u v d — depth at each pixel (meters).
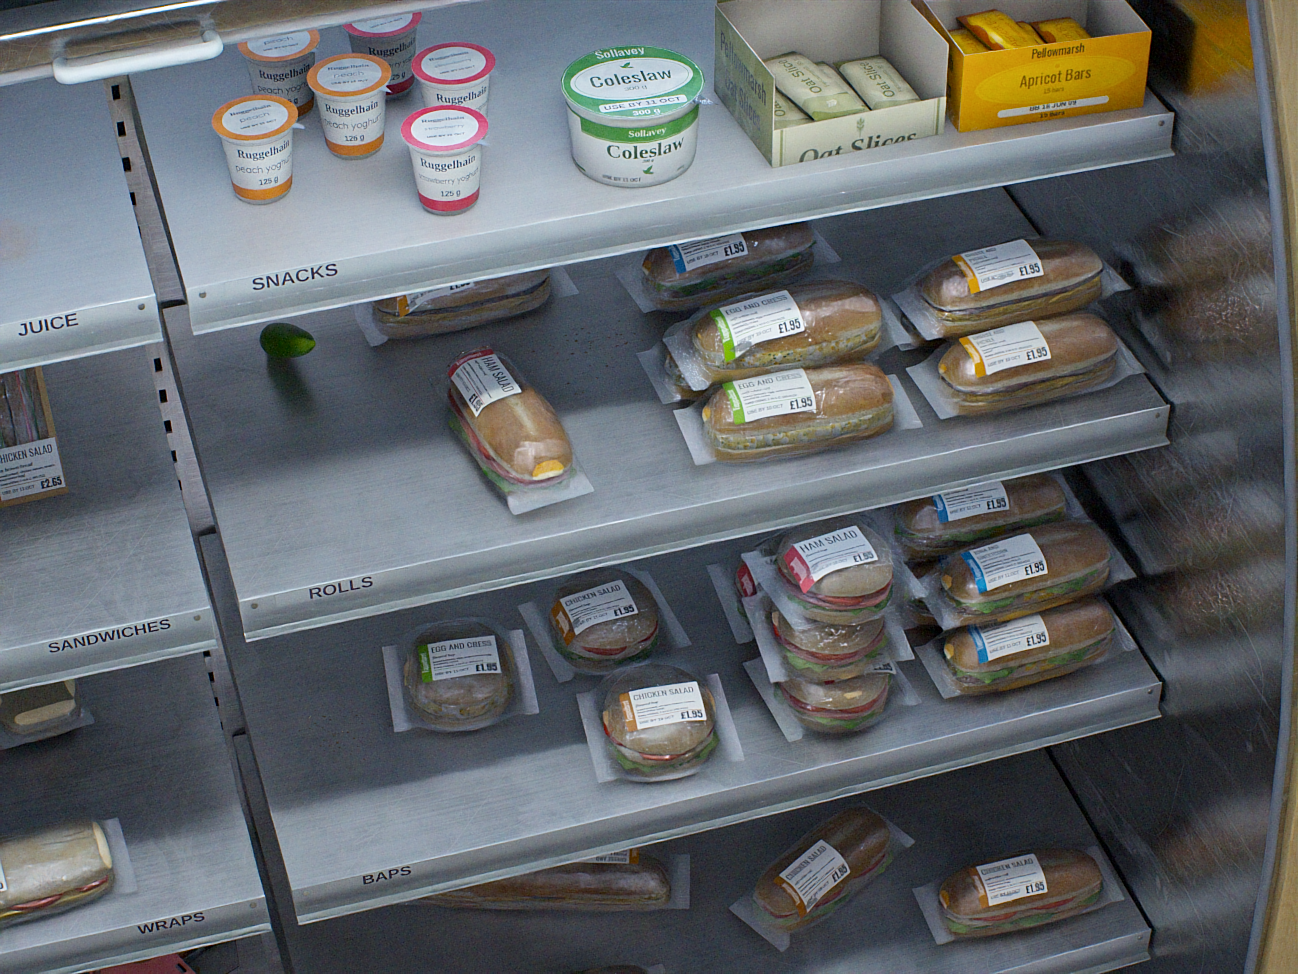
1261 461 2.057
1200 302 2.110
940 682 2.349
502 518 2.099
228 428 2.195
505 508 2.109
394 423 2.198
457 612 2.429
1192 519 2.212
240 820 2.219
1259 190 1.963
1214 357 2.105
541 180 2.004
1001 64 2.023
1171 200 2.124
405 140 1.925
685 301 2.309
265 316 1.918
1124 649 2.380
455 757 2.279
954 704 2.326
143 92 2.121
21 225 1.966
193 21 1.752
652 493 2.122
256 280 1.902
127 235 1.952
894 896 2.522
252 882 2.162
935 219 2.439
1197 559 2.218
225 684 2.661
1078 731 2.339
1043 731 2.328
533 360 2.267
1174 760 2.352
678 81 1.985
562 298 2.341
